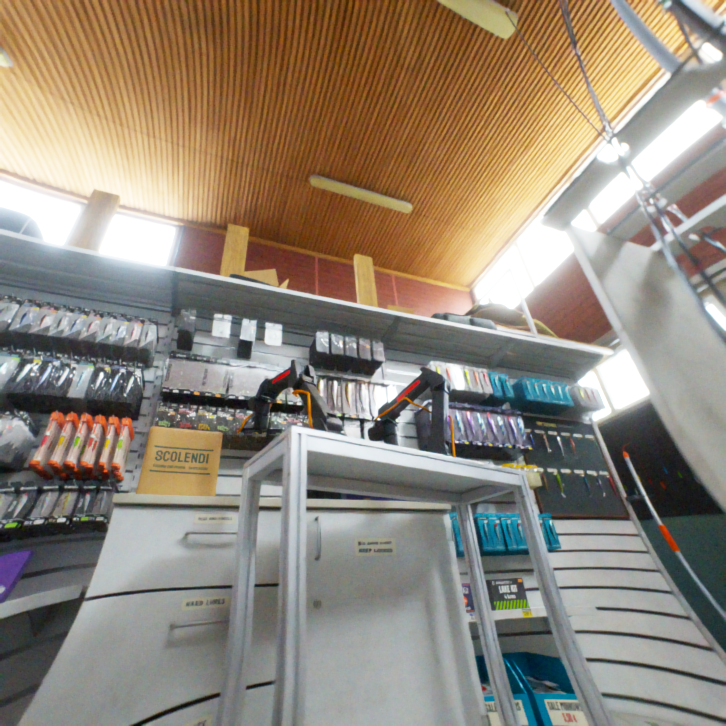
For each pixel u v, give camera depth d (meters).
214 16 3.383
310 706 1.132
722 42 0.671
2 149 4.255
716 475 0.571
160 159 4.258
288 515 0.817
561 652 1.109
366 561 1.389
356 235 5.310
